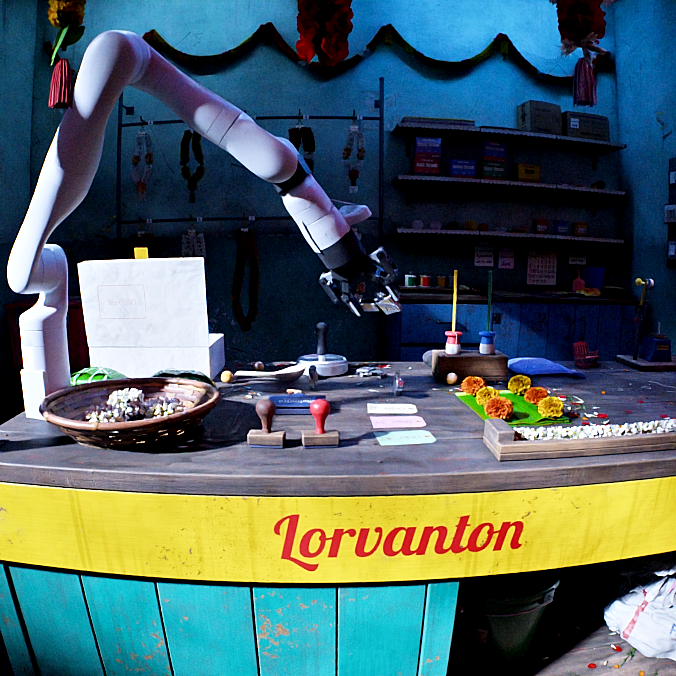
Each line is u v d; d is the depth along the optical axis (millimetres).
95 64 709
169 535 756
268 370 1394
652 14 2569
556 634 1157
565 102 3087
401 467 774
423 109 3077
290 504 752
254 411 1039
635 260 3061
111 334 1216
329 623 821
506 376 1286
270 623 818
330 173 3134
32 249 855
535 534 778
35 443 819
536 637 1156
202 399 1000
